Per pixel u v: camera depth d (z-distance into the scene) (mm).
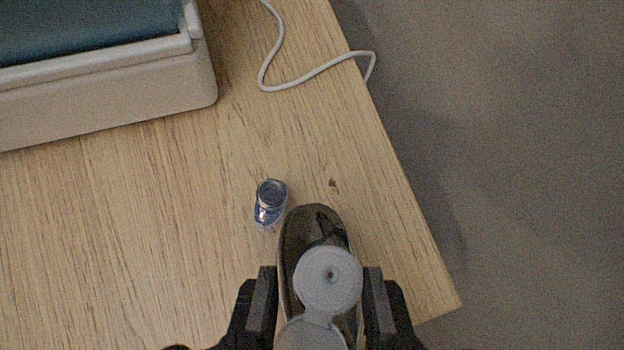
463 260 397
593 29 195
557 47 218
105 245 308
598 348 259
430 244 325
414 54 363
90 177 322
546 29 221
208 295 303
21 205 312
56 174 321
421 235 327
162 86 285
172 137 336
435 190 407
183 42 247
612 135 203
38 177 319
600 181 218
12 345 285
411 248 323
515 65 251
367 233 324
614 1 181
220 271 308
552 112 235
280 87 350
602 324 249
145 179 324
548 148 246
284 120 347
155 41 246
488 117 291
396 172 341
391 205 332
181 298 301
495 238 332
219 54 361
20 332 287
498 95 274
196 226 317
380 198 333
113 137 332
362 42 466
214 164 332
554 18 214
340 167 339
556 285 278
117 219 314
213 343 294
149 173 326
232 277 308
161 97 299
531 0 224
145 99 295
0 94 247
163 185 324
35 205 313
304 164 337
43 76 239
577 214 241
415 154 425
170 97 302
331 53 369
